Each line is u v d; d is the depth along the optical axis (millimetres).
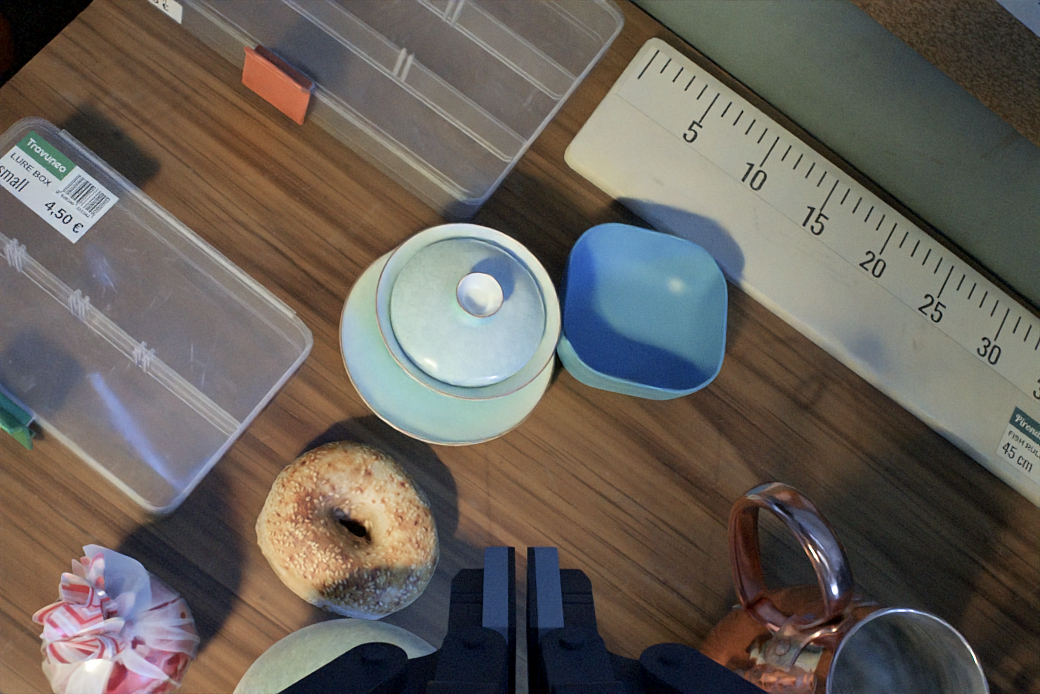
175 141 726
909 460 797
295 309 714
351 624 593
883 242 832
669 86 823
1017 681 768
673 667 229
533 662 246
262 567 662
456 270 663
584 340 753
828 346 798
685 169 806
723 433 765
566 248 776
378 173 757
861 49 781
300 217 733
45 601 625
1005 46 708
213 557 657
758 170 821
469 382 655
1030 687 769
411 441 708
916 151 823
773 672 604
